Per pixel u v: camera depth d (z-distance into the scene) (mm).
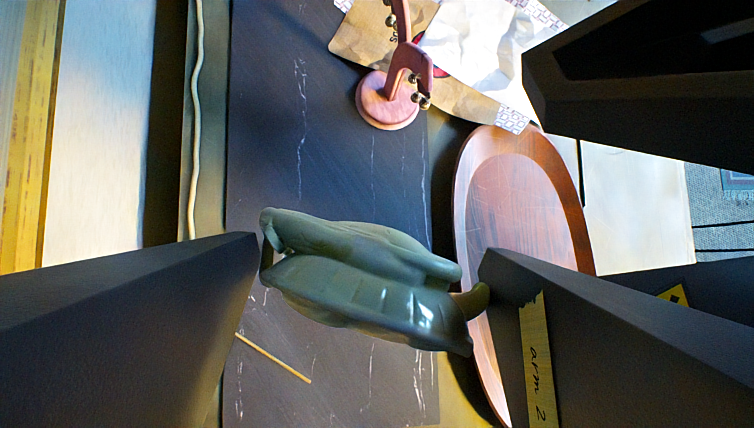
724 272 93
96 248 335
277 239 85
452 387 398
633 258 446
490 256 92
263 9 420
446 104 430
